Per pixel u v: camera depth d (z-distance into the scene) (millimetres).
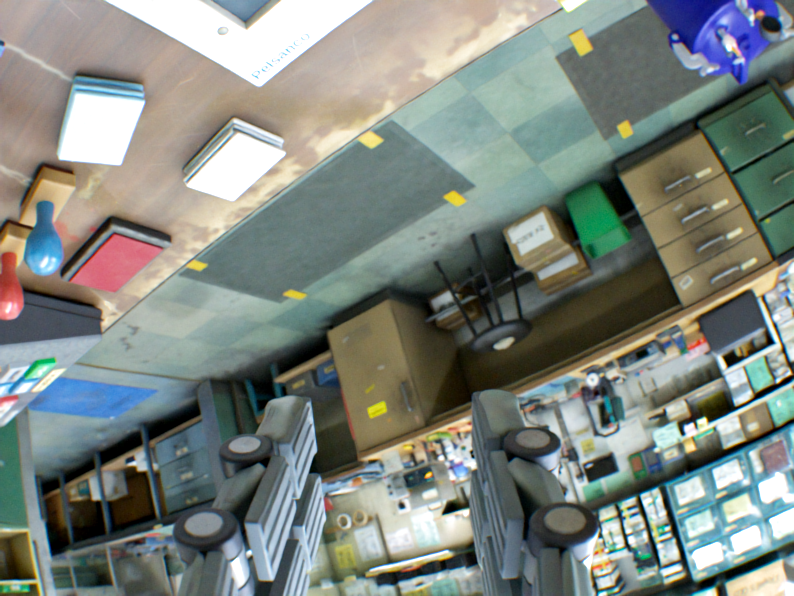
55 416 3315
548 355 2956
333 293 2818
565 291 3022
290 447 149
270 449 145
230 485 133
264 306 2738
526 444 139
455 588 3008
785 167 1894
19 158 311
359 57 334
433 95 1728
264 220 2092
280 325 2988
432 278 2976
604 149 2261
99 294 488
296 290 2674
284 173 418
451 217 2459
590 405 2825
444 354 3118
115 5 235
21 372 445
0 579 1775
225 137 349
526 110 1907
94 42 259
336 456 3643
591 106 1961
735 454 2146
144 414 3713
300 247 2337
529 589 111
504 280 2786
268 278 2497
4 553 1856
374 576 3058
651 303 2694
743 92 2068
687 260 2090
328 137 395
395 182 2106
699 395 2332
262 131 366
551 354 2948
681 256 2107
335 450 3657
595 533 105
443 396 2886
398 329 2818
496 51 1607
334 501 3585
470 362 3201
